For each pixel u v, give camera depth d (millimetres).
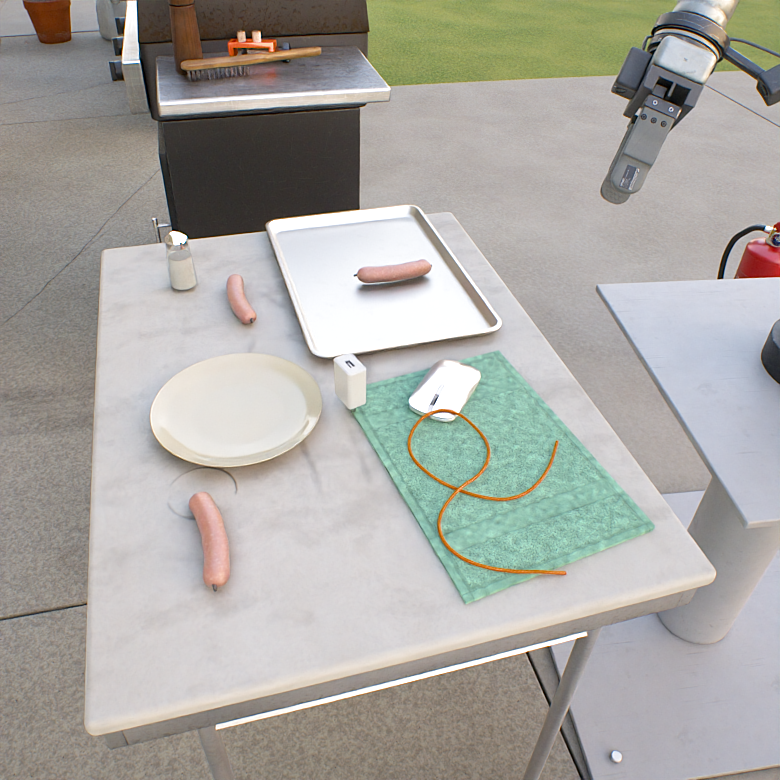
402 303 1048
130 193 2831
